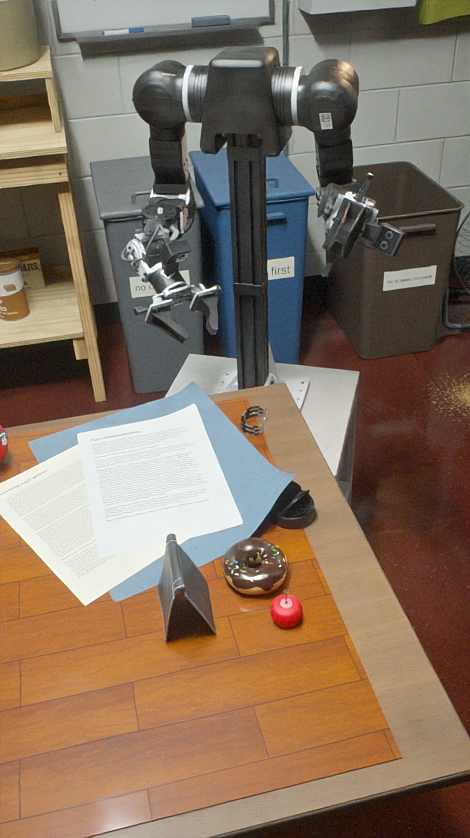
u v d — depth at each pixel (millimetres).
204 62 2603
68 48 2491
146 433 1280
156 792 788
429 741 823
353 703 861
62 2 2402
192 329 2569
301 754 815
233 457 1221
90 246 2895
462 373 2717
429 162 2988
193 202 1573
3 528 1111
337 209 1309
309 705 861
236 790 786
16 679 904
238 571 985
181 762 813
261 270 1548
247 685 885
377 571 1020
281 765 806
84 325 2480
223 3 2500
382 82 2770
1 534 1101
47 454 1246
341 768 801
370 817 1482
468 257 3274
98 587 1012
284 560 1000
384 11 2631
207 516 1113
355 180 1497
